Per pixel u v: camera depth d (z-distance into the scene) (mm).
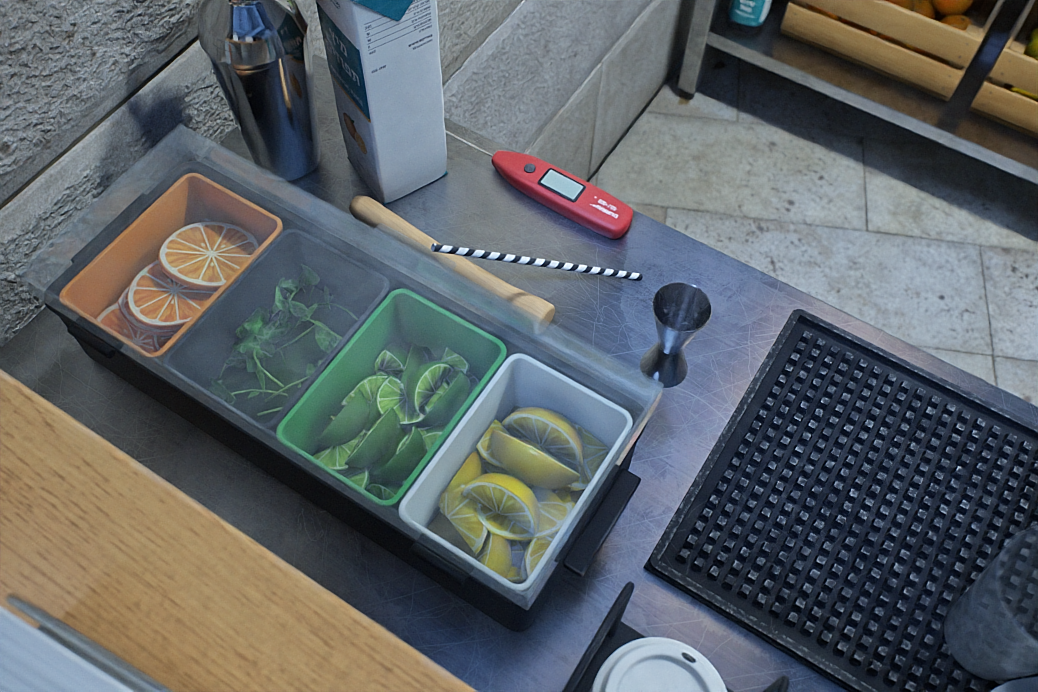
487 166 876
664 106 2150
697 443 735
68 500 496
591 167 2012
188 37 814
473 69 1312
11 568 477
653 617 667
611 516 631
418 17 707
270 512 704
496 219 844
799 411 744
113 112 788
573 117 1759
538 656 653
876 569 674
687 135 2106
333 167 874
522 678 646
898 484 707
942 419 735
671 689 574
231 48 722
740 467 720
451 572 593
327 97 918
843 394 745
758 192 2025
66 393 754
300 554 688
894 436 730
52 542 484
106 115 783
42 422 519
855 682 635
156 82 808
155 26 776
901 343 782
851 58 1930
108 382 759
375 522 641
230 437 694
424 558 598
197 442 733
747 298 804
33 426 517
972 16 1995
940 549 688
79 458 508
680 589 675
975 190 2032
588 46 1654
